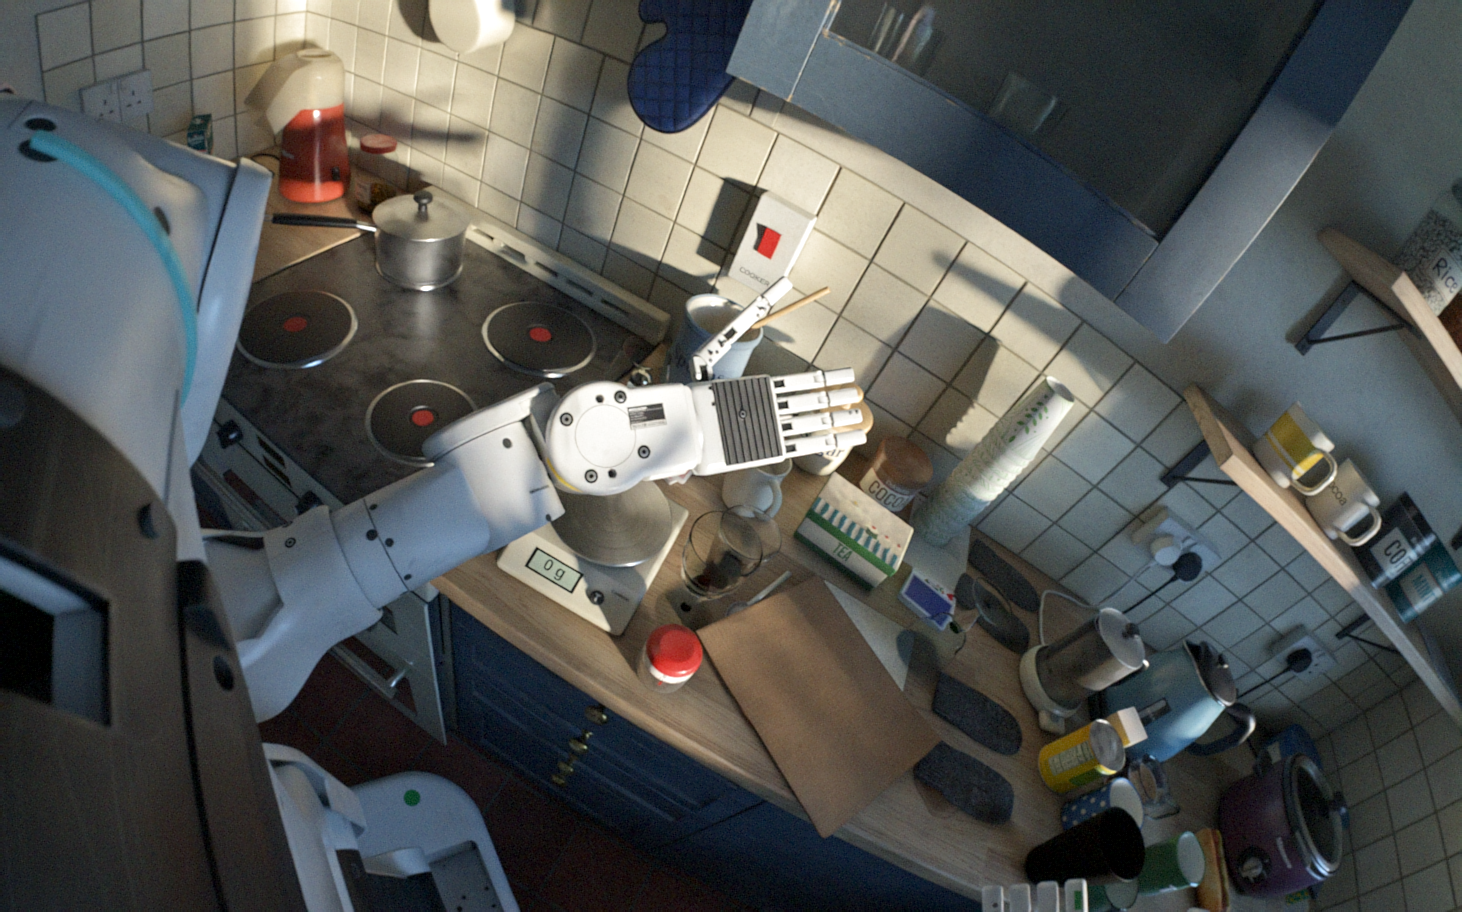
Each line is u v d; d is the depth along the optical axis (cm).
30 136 5.8
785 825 73.5
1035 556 99.7
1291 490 61.4
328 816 34.2
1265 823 64.0
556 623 62.8
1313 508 59.0
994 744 71.5
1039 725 76.2
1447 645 65.0
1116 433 80.7
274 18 84.1
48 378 5.4
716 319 94.2
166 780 5.2
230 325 16.2
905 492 89.5
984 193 46.5
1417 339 41.6
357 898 31.8
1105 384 77.4
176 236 10.2
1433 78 31.6
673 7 64.4
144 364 8.1
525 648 62.0
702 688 64.0
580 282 101.2
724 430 49.7
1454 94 30.6
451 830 84.5
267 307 74.6
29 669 6.5
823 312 90.6
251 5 77.3
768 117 75.9
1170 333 45.5
